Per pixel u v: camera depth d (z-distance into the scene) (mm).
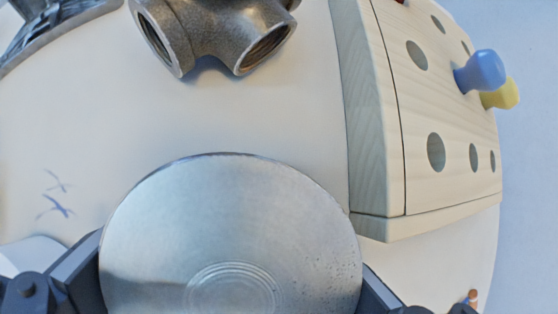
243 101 97
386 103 81
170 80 87
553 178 116
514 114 191
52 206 63
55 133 66
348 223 51
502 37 170
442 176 90
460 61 119
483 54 76
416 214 82
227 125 94
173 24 52
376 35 85
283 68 104
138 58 83
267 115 99
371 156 89
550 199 120
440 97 97
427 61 98
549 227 115
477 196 105
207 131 91
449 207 91
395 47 89
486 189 112
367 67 88
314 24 113
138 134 82
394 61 87
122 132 79
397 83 85
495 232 180
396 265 115
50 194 63
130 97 81
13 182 51
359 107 97
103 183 75
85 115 73
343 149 109
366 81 90
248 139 96
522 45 133
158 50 79
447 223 89
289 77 104
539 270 115
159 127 85
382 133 81
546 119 123
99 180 74
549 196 123
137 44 83
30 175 58
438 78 99
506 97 94
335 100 111
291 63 105
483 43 218
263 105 99
